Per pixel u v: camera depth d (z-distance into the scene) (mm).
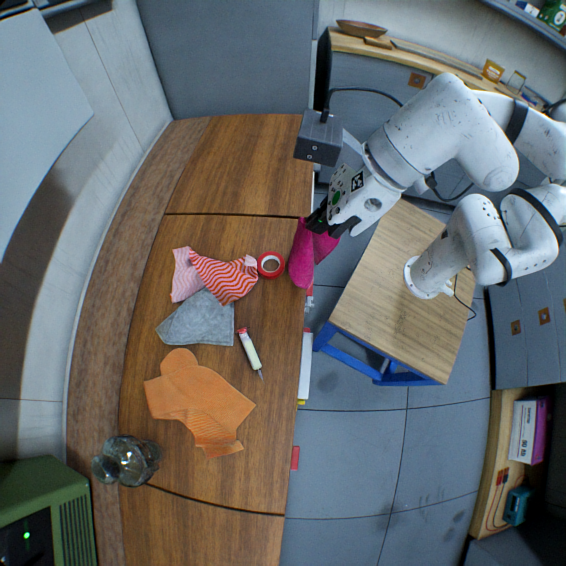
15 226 194
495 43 577
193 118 826
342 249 1293
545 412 650
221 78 704
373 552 672
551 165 174
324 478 875
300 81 717
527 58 551
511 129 200
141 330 511
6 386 251
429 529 697
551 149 161
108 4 258
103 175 566
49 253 409
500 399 885
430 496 788
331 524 768
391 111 859
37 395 338
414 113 178
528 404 743
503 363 904
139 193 669
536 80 633
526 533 434
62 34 204
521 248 293
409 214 706
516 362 808
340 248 1296
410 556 630
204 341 502
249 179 673
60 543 160
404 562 616
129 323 516
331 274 1241
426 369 536
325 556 680
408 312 591
